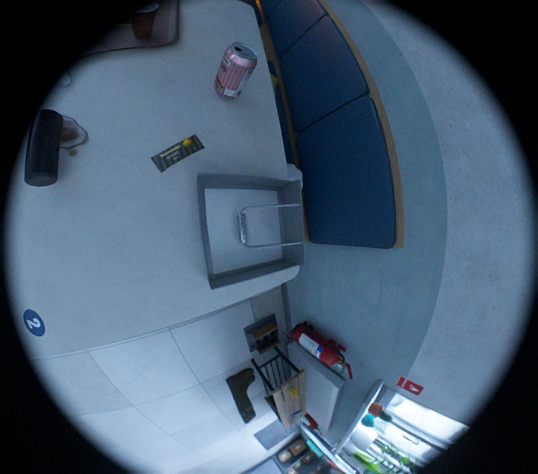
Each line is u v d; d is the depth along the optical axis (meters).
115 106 0.131
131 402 0.562
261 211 0.308
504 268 0.150
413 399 0.369
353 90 0.383
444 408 0.222
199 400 0.883
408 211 0.409
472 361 0.195
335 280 0.771
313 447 1.395
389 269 0.507
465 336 0.242
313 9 0.262
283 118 0.669
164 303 0.216
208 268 0.256
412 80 0.230
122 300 0.175
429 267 0.370
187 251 0.238
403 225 0.426
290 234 0.324
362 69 0.334
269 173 0.320
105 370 0.506
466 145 0.191
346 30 0.269
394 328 0.499
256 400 1.234
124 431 0.439
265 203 0.313
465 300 0.259
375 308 0.580
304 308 1.072
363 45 0.275
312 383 0.988
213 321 0.971
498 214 0.158
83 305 0.134
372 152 0.424
